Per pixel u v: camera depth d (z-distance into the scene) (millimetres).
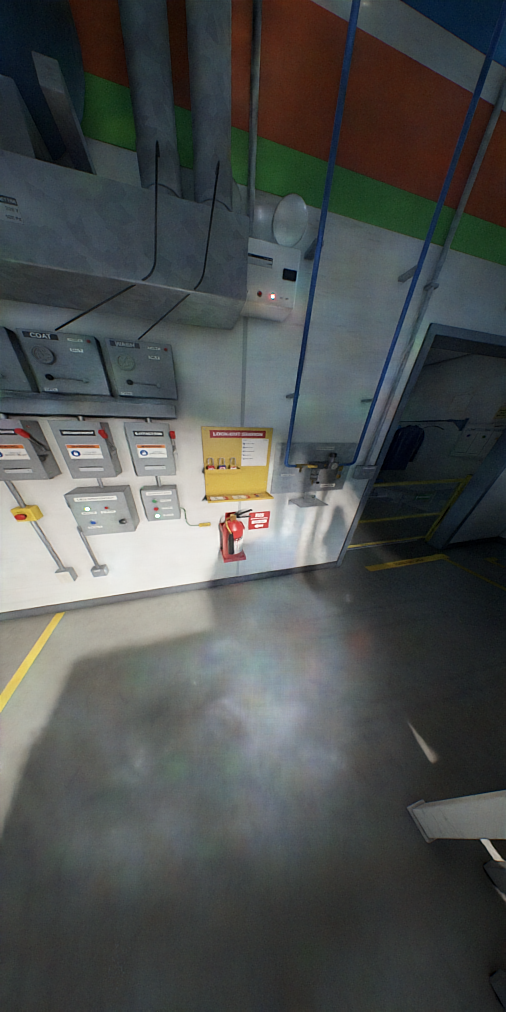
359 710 941
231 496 1211
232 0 509
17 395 793
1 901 551
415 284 843
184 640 1234
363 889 574
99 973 480
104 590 1411
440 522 2249
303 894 566
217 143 513
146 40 429
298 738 852
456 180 769
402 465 3182
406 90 639
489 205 829
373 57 596
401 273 879
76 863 600
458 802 552
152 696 975
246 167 643
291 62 570
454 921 539
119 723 884
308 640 1249
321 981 477
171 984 472
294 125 624
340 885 578
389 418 1235
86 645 1195
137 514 1158
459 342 1119
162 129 487
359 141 669
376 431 1244
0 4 352
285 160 654
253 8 511
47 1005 453
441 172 749
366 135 666
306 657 1155
